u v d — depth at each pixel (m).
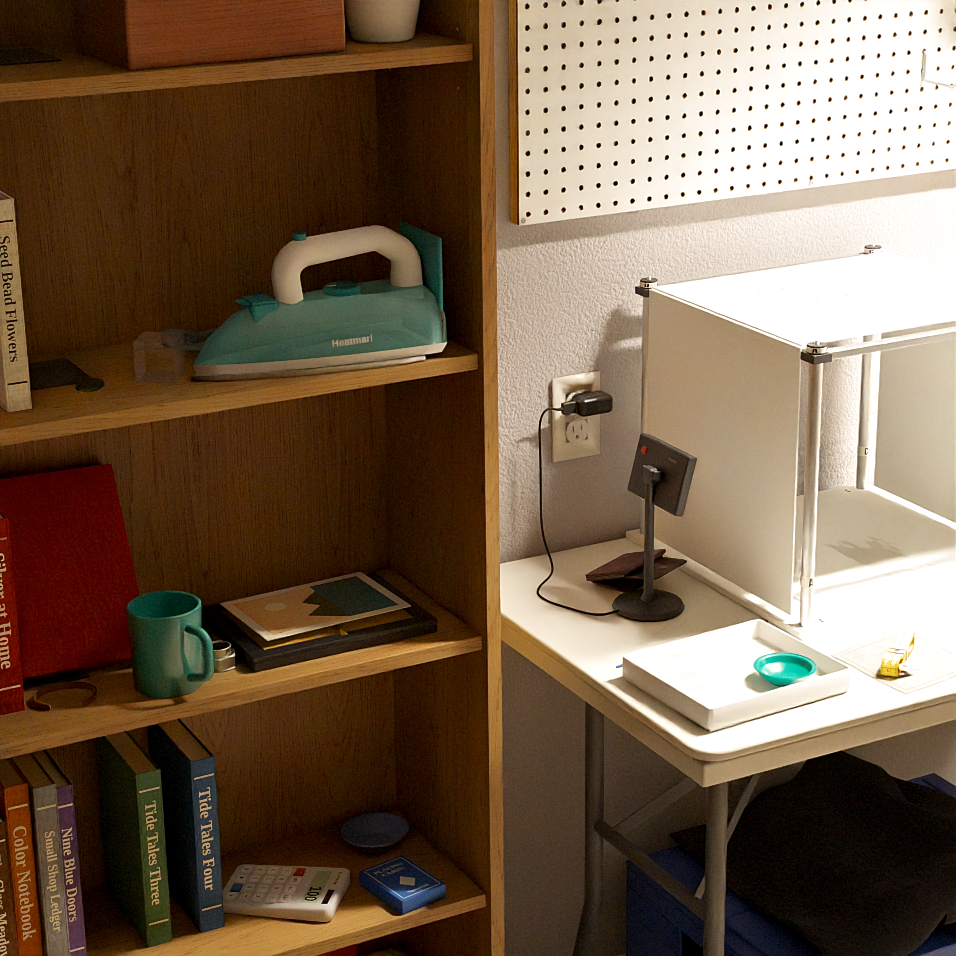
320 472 2.608
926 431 2.879
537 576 2.745
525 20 2.567
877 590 2.650
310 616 2.478
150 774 2.427
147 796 2.434
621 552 2.821
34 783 2.345
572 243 2.717
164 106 2.381
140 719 2.304
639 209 2.722
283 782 2.712
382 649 2.451
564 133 2.638
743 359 2.564
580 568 2.769
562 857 3.000
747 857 2.922
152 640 2.311
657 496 2.579
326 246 2.298
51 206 2.353
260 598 2.533
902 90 2.864
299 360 2.296
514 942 3.003
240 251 2.474
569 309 2.743
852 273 2.777
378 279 2.569
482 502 2.426
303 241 2.291
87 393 2.249
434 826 2.706
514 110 2.607
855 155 2.859
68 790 2.369
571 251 2.720
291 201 2.486
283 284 2.288
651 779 3.036
